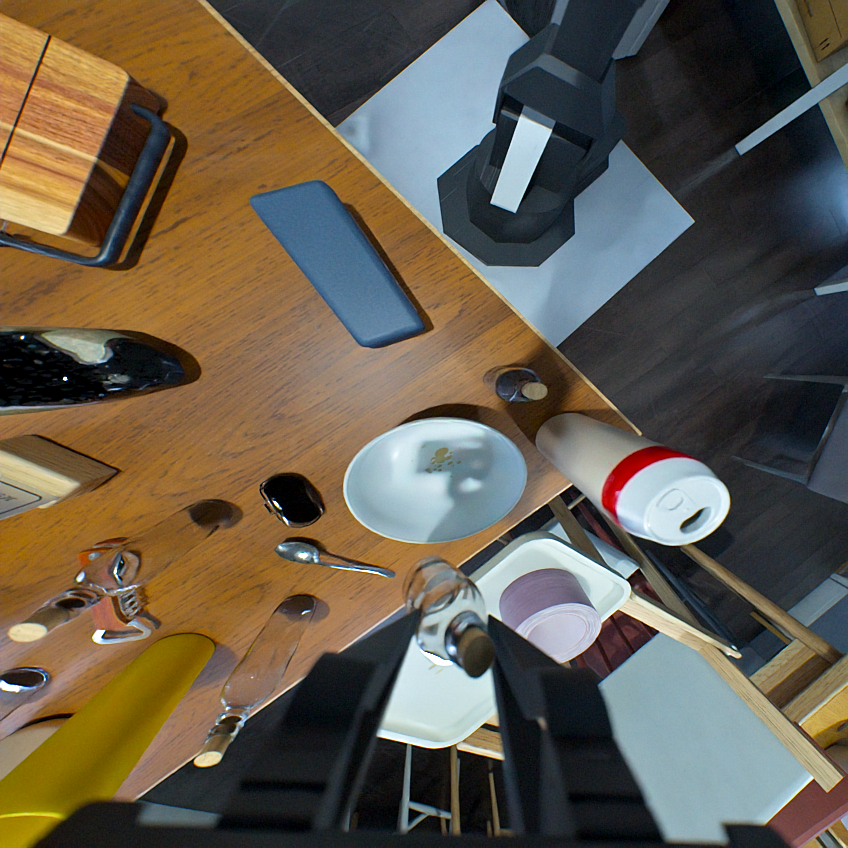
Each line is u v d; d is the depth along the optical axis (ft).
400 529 0.670
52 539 0.668
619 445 0.554
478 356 0.804
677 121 3.199
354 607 0.873
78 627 0.717
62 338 0.512
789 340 4.203
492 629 0.381
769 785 1.030
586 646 0.952
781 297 4.012
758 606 2.237
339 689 0.218
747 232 3.682
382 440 0.658
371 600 0.881
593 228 1.248
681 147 3.269
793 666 1.896
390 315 0.622
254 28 2.300
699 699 1.299
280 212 0.543
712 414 4.159
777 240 3.808
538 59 0.550
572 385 0.887
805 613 5.413
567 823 0.167
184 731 0.832
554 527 1.741
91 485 0.633
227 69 0.575
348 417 0.759
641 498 0.442
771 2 3.167
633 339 3.626
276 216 0.543
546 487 0.940
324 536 0.809
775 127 3.055
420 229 0.708
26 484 0.569
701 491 0.456
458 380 0.805
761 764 1.073
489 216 0.998
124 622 0.698
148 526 0.706
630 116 3.077
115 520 0.688
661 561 4.530
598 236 1.260
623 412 3.812
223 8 2.239
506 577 1.016
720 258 3.671
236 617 0.800
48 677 0.724
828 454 3.335
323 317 0.700
